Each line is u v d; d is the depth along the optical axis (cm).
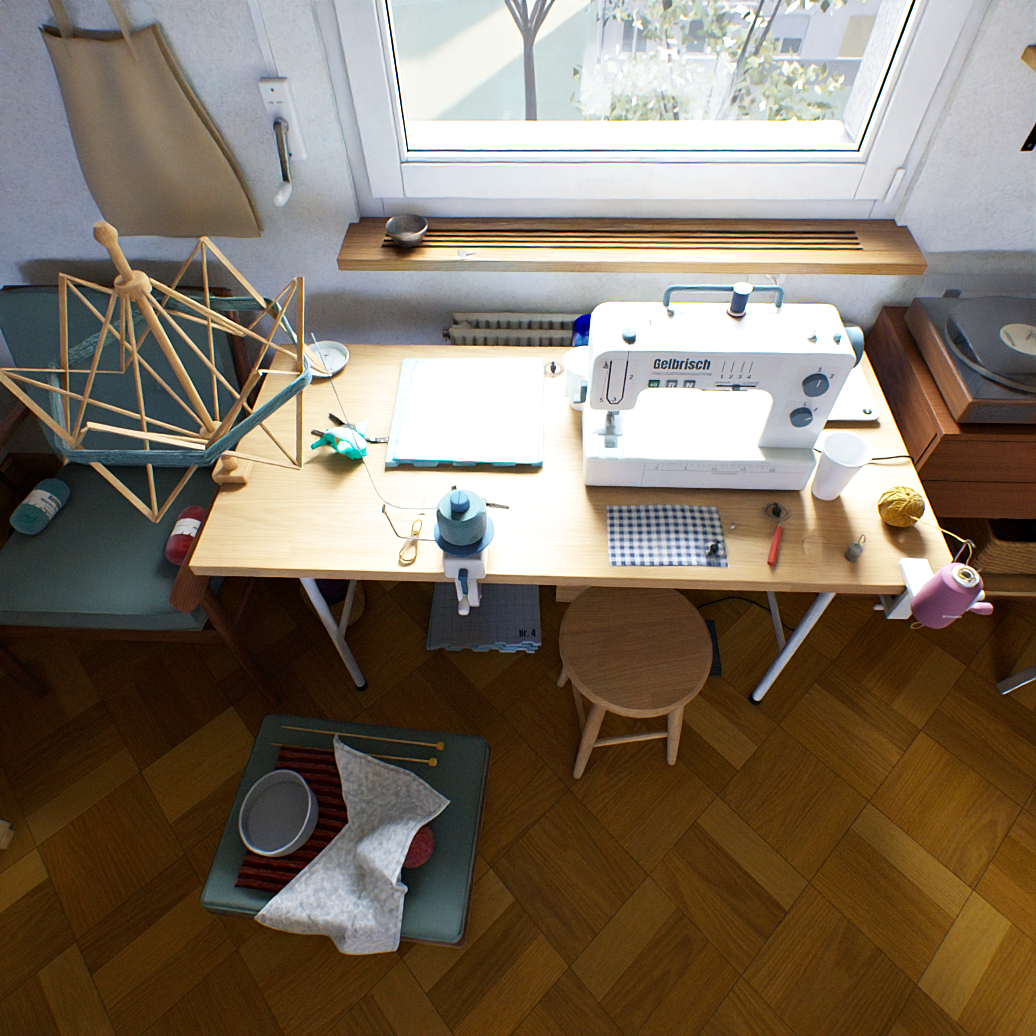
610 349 101.6
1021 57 119.6
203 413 113.1
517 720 171.4
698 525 116.9
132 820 158.4
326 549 115.3
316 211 149.2
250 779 129.3
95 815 159.3
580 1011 134.6
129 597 146.0
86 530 159.3
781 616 188.2
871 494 120.4
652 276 158.4
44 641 187.9
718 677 177.4
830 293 159.9
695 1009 134.4
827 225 146.2
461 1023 133.8
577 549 114.3
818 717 170.3
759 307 107.1
